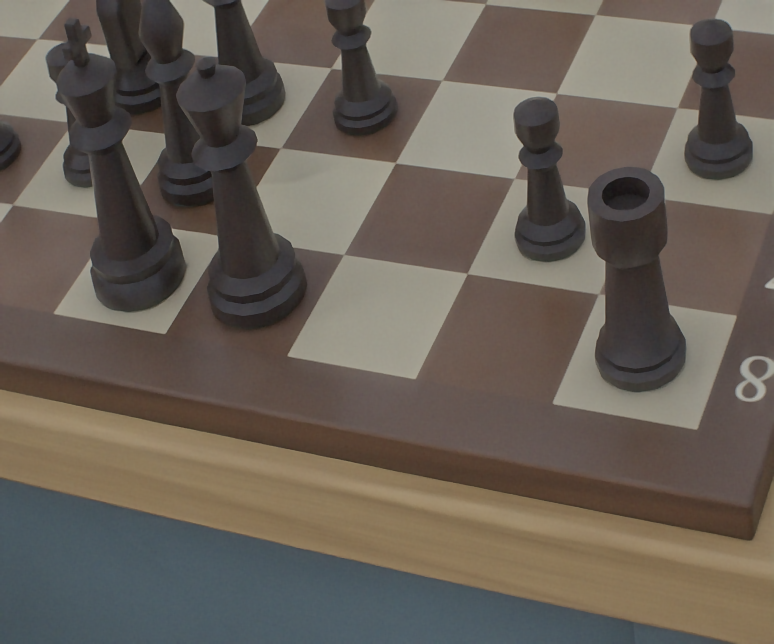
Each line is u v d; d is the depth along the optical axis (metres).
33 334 0.561
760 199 0.544
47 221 0.599
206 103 0.508
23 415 0.556
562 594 0.501
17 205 0.608
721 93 0.543
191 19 0.667
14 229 0.599
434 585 0.551
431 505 0.503
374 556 0.525
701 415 0.488
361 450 0.512
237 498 0.535
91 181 0.606
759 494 0.471
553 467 0.486
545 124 0.520
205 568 0.593
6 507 0.620
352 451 0.514
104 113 0.531
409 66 0.622
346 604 0.574
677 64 0.596
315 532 0.529
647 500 0.478
